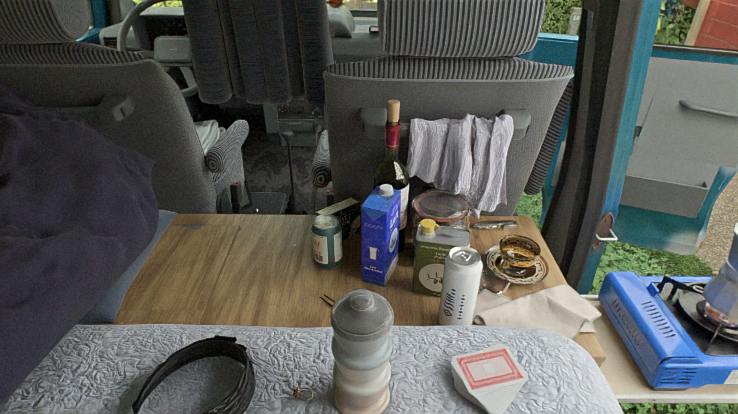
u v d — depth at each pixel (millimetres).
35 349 596
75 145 848
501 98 977
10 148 761
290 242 1114
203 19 952
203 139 1650
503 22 811
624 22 877
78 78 1025
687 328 984
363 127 982
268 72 1029
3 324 557
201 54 997
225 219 1195
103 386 637
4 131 785
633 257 2663
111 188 811
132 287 975
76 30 933
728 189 3404
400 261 1057
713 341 955
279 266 1038
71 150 836
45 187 743
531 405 619
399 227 1034
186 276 1007
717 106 1850
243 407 600
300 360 676
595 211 1144
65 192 763
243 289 974
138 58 991
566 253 1276
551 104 1014
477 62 897
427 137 976
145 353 684
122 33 1711
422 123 964
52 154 808
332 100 1008
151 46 1934
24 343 577
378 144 1084
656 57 1842
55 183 758
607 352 1039
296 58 1034
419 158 1011
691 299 1059
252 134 2543
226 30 989
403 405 617
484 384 621
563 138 2161
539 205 3088
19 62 978
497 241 1126
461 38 827
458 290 812
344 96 986
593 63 1019
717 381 924
